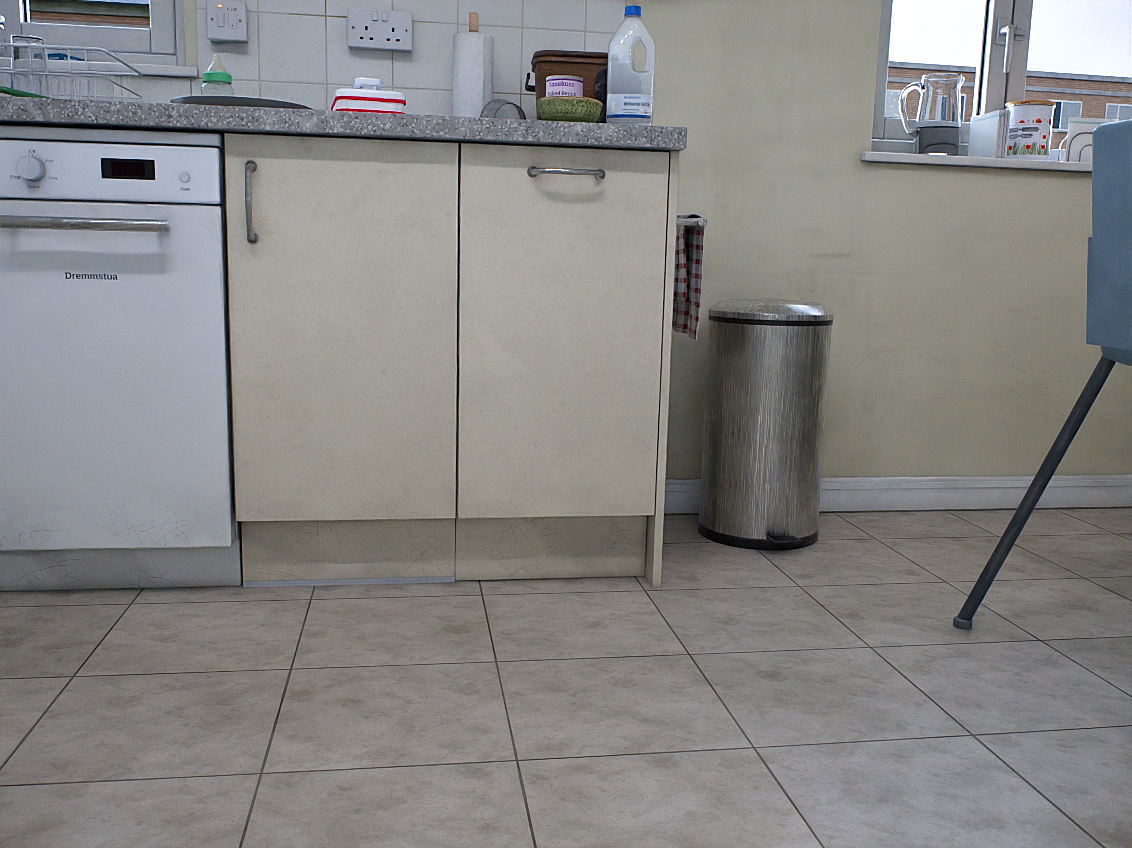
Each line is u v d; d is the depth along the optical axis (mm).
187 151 1745
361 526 1992
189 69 2248
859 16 2489
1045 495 2786
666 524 2529
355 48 2301
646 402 1972
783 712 1487
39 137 1710
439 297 1874
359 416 1889
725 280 2552
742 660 1678
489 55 2215
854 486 2687
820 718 1470
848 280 2603
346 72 2317
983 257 2651
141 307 1781
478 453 1937
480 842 1137
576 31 2382
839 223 2573
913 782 1293
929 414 2705
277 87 2300
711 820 1194
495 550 2043
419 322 1876
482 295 1886
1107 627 1875
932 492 2730
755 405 2278
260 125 1736
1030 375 2732
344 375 1872
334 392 1874
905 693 1563
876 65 2517
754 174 2516
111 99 2249
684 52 2437
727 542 2355
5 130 1699
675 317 2275
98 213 1743
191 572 1960
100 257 1756
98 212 1743
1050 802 1251
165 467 1836
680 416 2596
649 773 1300
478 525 2029
